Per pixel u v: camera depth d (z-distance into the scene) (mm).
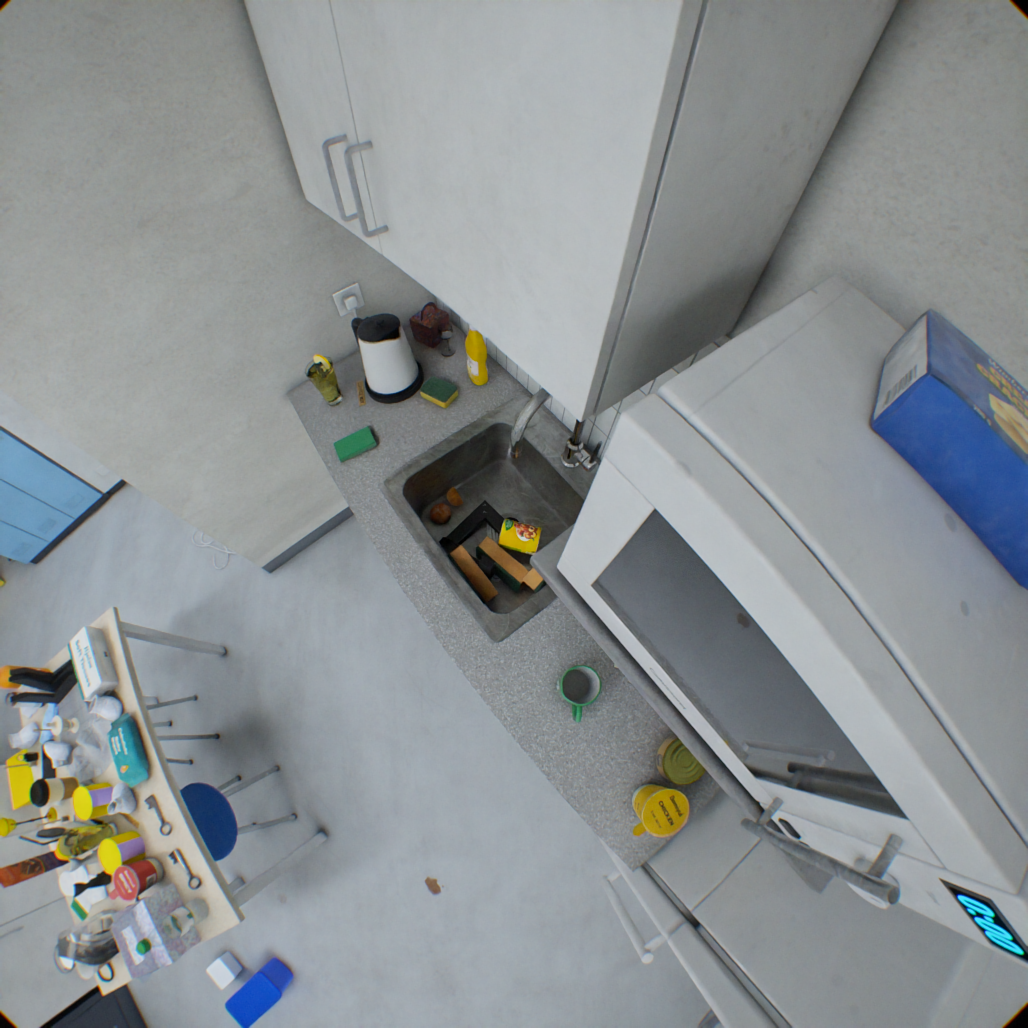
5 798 847
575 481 984
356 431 1044
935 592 150
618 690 775
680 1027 843
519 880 1203
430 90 227
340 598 1713
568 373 359
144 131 375
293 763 1376
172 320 690
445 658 1618
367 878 1176
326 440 1032
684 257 260
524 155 219
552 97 167
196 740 1365
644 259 234
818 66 142
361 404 1083
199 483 1096
